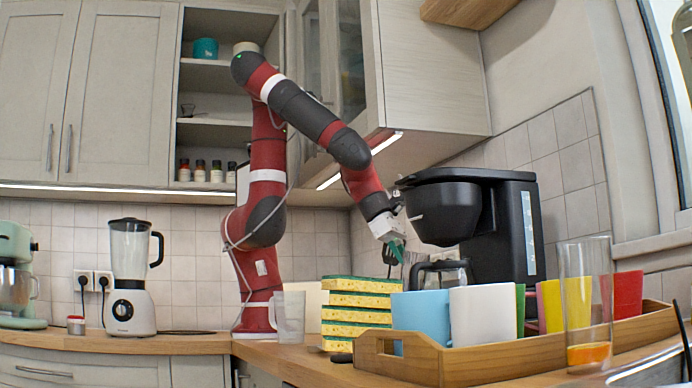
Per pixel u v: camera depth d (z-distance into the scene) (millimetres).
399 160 1660
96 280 1959
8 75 1732
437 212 1052
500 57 1421
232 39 2334
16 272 1458
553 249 1190
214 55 2145
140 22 1958
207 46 2131
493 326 619
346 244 2383
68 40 1837
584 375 516
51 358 1377
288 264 2278
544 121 1237
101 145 1817
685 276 818
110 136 1835
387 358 685
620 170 1025
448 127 1404
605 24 1116
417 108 1384
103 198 2026
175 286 2101
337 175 1773
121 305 1540
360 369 778
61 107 1782
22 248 1567
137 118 1882
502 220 1090
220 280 2168
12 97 1725
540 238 1091
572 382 472
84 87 1827
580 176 1117
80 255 1993
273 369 1045
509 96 1383
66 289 1942
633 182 1033
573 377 517
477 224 1141
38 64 1785
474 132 1429
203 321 2107
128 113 1874
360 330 981
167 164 1878
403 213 1924
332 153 1370
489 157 1449
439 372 552
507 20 1388
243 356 1360
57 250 1963
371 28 1401
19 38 1771
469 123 1430
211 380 1533
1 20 1743
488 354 564
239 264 1702
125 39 1925
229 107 2315
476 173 1066
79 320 1512
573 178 1138
